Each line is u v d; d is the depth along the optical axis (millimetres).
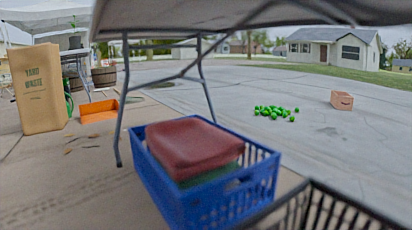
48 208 660
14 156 1055
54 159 1061
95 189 825
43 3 4334
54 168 963
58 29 6011
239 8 594
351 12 440
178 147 728
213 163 695
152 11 603
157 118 1835
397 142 1163
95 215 669
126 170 992
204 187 514
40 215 614
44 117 1463
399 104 2449
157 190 688
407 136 1258
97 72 3818
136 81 4709
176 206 520
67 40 6315
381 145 1142
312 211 676
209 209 551
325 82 4457
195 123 906
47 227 566
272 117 1728
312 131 1457
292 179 890
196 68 8641
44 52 1308
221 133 816
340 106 2055
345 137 1319
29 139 1345
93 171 967
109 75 3952
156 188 684
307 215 572
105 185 859
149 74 6459
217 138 786
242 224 419
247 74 5800
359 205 430
